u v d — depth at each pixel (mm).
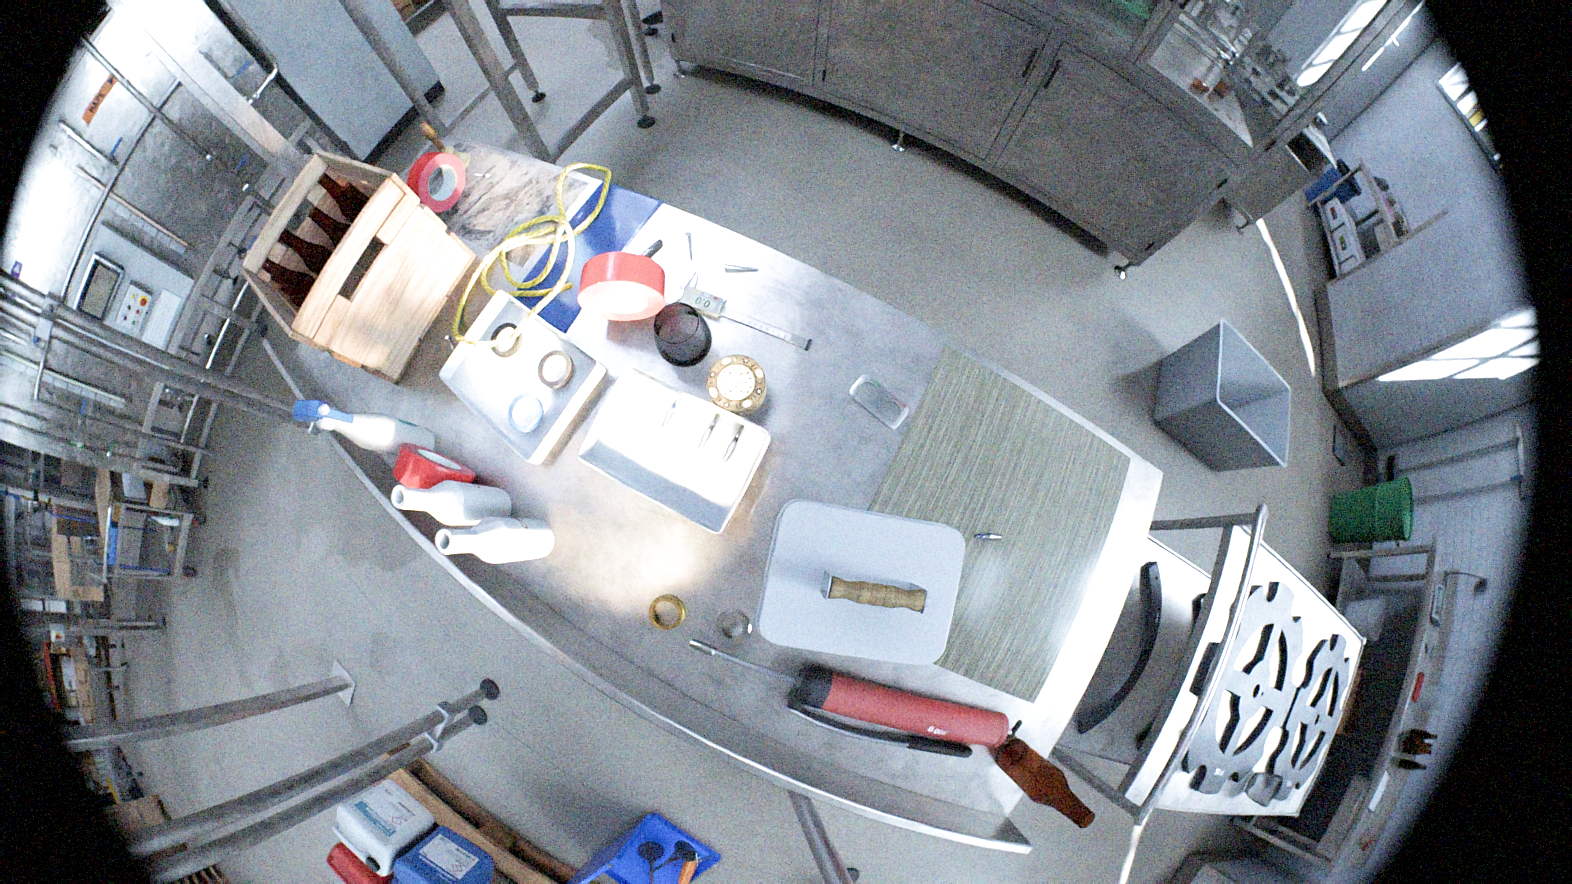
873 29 1346
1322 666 435
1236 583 545
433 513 476
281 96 1149
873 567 445
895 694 528
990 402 665
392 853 747
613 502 638
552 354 675
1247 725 455
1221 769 422
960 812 480
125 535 1028
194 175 871
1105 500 620
